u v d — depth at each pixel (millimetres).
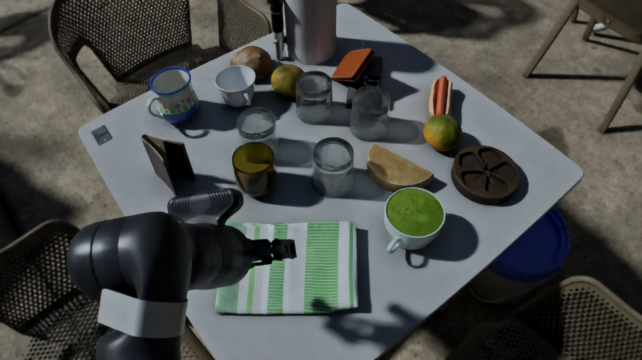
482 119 1058
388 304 796
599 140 2019
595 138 2026
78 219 1789
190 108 1030
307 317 783
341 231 858
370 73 1136
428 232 803
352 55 1104
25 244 983
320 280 812
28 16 2737
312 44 1129
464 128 1041
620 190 1846
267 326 774
